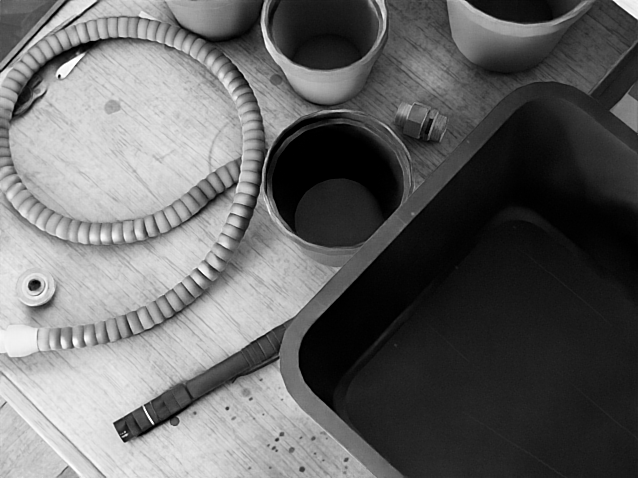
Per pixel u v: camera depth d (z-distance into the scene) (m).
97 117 0.858
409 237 0.678
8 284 0.818
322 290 0.645
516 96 0.680
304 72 0.777
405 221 0.656
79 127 0.855
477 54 0.841
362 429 0.775
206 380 0.776
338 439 0.618
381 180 0.803
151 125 0.854
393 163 0.769
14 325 0.791
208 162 0.844
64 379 0.794
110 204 0.835
